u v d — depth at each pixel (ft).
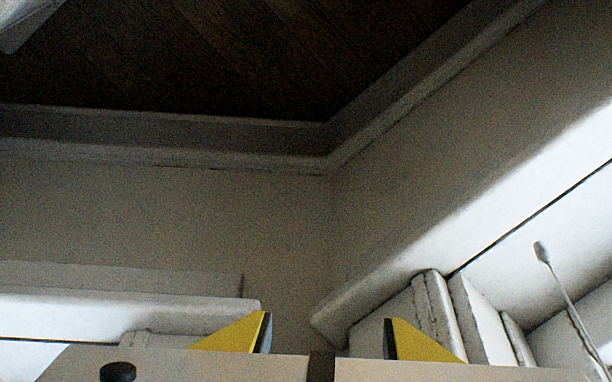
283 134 4.272
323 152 4.062
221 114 4.425
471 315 2.161
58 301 2.443
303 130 4.350
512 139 2.769
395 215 2.999
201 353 0.469
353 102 4.349
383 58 4.280
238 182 3.745
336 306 2.434
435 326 2.120
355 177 3.620
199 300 2.478
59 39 4.262
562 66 2.918
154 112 4.406
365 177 3.528
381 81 4.287
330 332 2.470
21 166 3.764
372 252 2.756
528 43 3.322
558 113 2.532
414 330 0.646
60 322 2.468
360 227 3.153
